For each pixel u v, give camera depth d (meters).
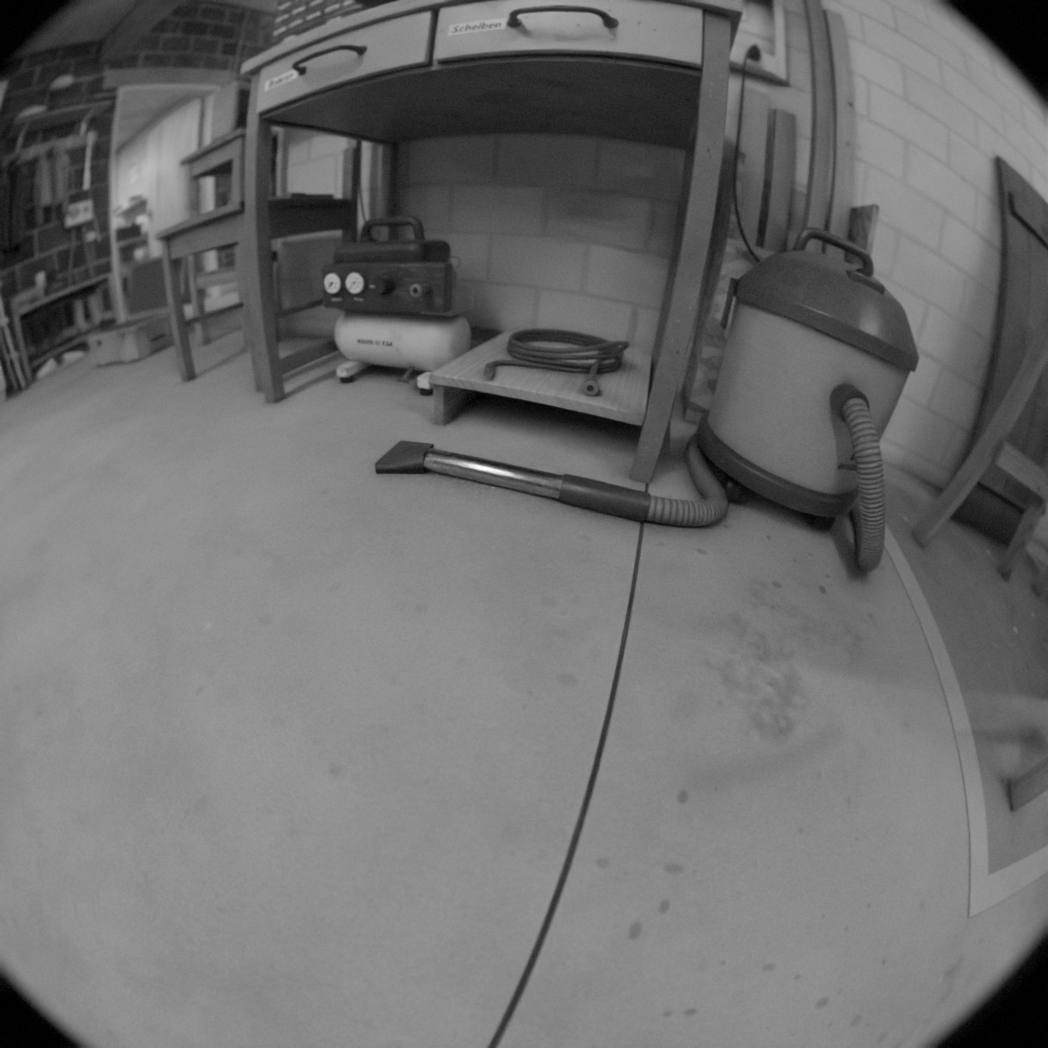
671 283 0.828
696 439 0.720
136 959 0.086
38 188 0.702
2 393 0.996
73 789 0.178
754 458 0.546
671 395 0.551
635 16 0.227
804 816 0.242
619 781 0.287
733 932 0.172
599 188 0.795
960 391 0.668
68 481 0.537
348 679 0.344
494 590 0.447
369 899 0.197
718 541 0.542
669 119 0.463
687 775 0.288
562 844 0.245
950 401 0.701
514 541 0.513
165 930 0.123
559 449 0.710
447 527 0.524
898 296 0.642
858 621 0.426
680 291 0.464
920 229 0.503
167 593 0.385
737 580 0.482
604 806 0.270
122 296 2.727
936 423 0.756
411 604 0.422
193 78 1.218
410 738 0.307
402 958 0.164
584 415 0.838
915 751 0.265
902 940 0.101
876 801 0.234
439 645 0.385
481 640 0.394
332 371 0.980
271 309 0.701
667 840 0.244
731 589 0.468
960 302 0.543
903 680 0.344
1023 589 0.473
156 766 0.234
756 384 0.505
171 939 0.119
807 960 0.130
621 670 0.375
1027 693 0.265
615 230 0.849
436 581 0.450
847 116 0.392
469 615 0.417
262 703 0.309
